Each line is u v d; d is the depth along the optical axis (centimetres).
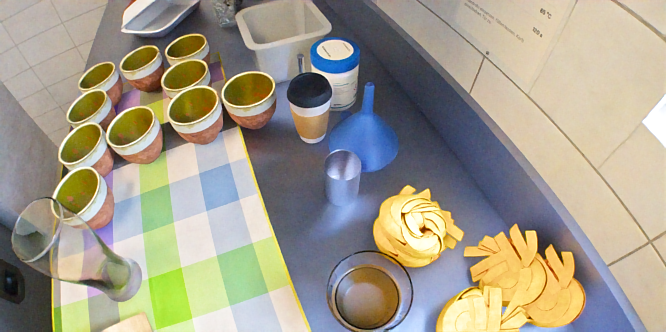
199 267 38.4
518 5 30.0
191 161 48.5
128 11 65.0
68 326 31.7
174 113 47.1
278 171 47.7
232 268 38.6
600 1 21.3
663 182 20.5
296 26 72.6
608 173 26.4
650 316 23.1
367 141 46.0
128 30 68.8
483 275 36.0
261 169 47.9
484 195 45.7
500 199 42.5
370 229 42.4
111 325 32.7
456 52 43.7
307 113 43.8
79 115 48.4
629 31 19.8
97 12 119.6
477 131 43.0
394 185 46.6
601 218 28.4
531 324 34.2
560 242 33.3
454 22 41.1
